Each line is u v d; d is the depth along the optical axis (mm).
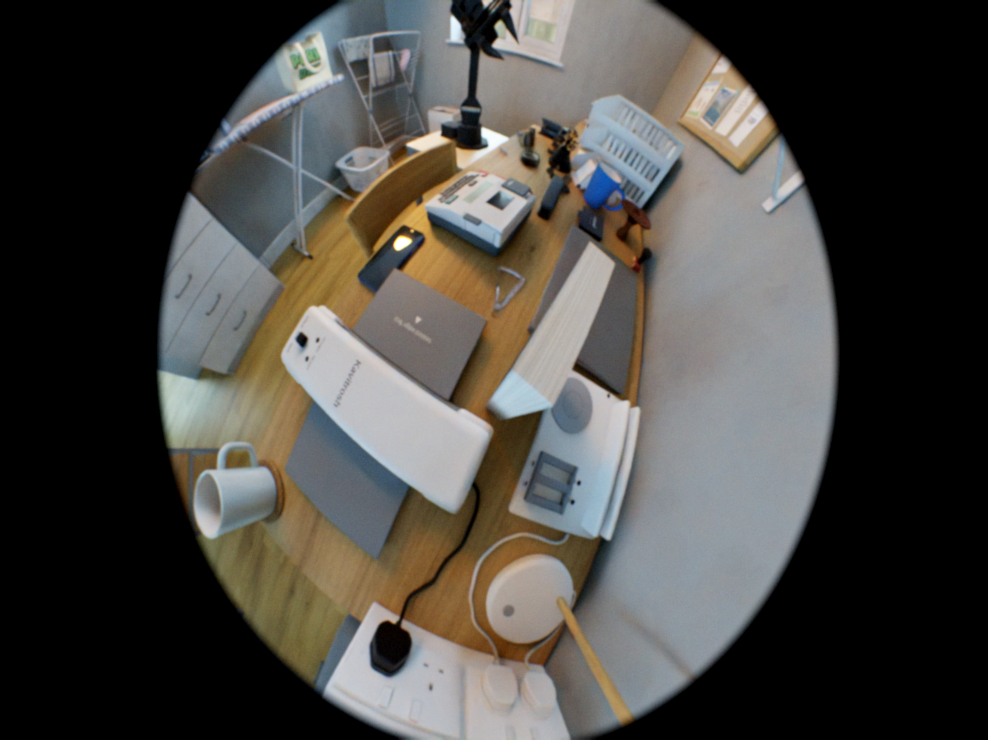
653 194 532
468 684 107
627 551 201
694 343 242
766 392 108
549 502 233
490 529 231
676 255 345
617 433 255
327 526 186
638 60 534
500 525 235
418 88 1149
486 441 209
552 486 240
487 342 314
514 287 352
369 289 309
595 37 539
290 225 1040
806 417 62
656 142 366
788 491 59
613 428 269
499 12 186
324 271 1080
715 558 94
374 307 276
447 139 718
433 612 176
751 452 107
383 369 210
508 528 235
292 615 417
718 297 208
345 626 151
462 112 594
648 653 88
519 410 151
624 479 226
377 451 181
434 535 217
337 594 154
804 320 76
